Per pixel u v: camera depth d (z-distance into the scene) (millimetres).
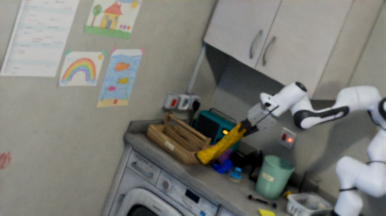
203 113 4482
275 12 4050
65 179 4058
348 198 3740
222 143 3900
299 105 3758
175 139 4264
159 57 4167
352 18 3875
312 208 3979
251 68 4530
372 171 3693
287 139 4384
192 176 3972
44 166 3901
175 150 4113
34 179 3891
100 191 4311
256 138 4518
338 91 4114
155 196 4138
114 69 3953
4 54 3408
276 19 4047
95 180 4238
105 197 4367
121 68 3987
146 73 4149
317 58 3912
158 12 4004
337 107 3751
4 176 3734
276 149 4440
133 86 4119
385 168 3727
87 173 4164
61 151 3942
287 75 4014
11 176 3767
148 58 4107
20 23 3387
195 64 4421
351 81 4163
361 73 4129
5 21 3334
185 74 4396
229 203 3839
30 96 3626
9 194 3812
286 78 4018
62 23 3559
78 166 4086
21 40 3432
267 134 4474
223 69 4640
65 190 4096
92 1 3642
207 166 4173
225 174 4157
